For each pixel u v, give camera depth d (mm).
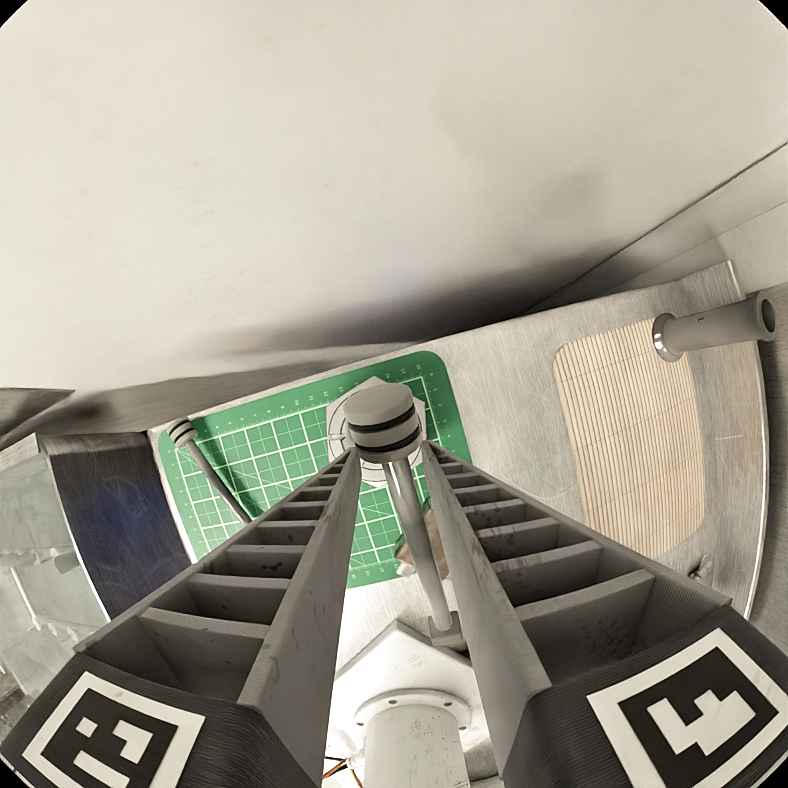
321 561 56
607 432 287
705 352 285
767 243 176
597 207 236
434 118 114
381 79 87
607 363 287
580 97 102
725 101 76
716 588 279
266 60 66
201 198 121
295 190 142
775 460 217
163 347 285
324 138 112
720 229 232
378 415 111
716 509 291
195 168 102
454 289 418
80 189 77
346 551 81
